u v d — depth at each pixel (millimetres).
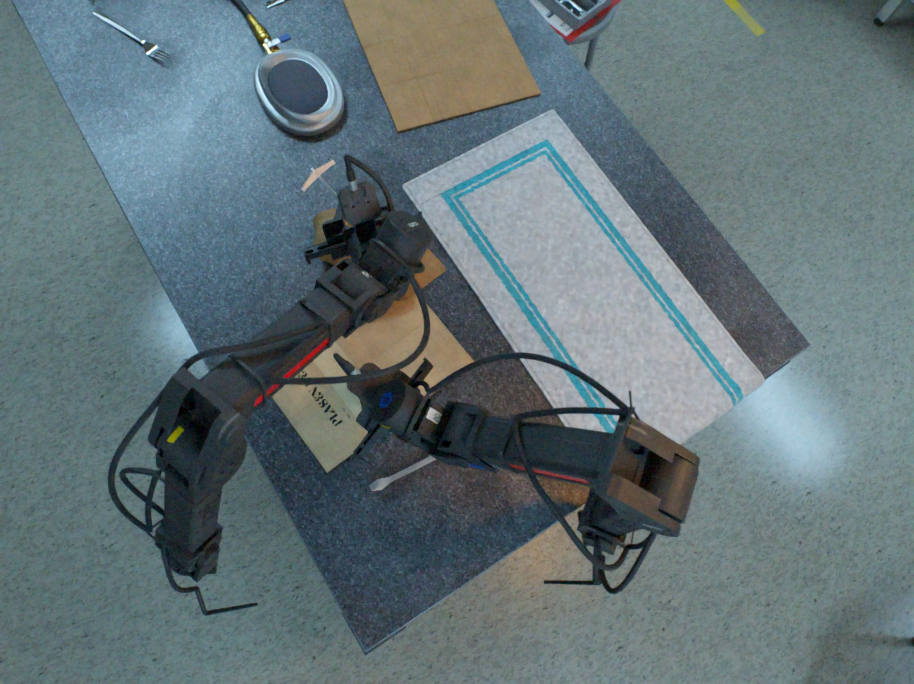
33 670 1772
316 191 1231
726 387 1164
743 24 2743
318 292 788
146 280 2163
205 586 1880
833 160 2552
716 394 1159
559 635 1915
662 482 705
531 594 1946
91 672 1783
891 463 2168
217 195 1212
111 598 1848
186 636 1833
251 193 1219
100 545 1891
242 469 1994
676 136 2524
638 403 1144
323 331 746
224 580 1889
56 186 2247
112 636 1817
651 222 1268
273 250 1185
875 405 2231
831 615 1993
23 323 2083
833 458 2157
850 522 2092
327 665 1840
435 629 1893
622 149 1317
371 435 990
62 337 2079
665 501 697
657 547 2019
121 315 2118
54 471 1946
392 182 1250
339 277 808
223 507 1954
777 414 2191
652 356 1174
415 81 1325
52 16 1313
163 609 1851
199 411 697
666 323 1197
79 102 1253
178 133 1248
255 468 1998
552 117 1324
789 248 2404
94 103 1255
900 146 2605
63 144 2301
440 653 1874
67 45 1293
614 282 1215
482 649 1886
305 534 1034
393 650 1866
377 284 817
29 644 1792
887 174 2553
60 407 2008
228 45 1323
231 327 1133
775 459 2140
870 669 1950
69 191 2244
